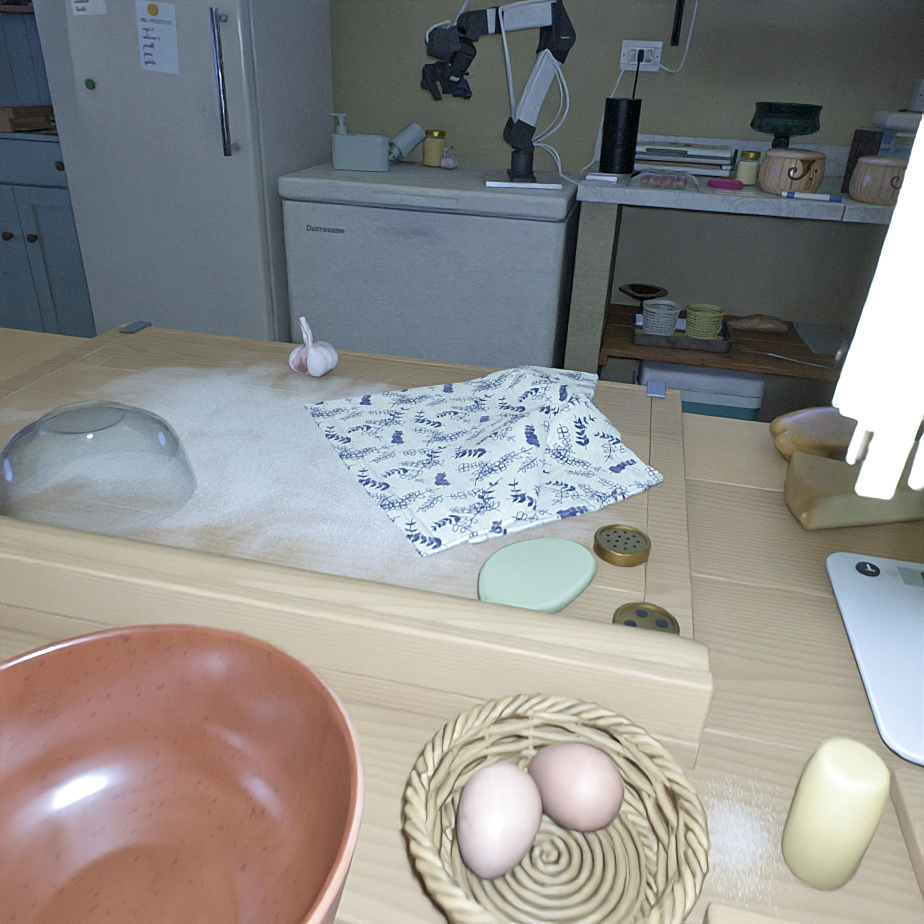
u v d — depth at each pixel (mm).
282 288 2355
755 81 2337
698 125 2426
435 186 2095
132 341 1004
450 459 728
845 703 509
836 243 2488
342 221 2167
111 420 794
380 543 614
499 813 371
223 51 1961
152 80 2035
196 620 493
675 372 2339
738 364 2209
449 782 415
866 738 483
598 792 385
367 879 388
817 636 568
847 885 395
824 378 2172
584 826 388
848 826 364
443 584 570
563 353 2626
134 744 412
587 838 406
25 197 2680
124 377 896
